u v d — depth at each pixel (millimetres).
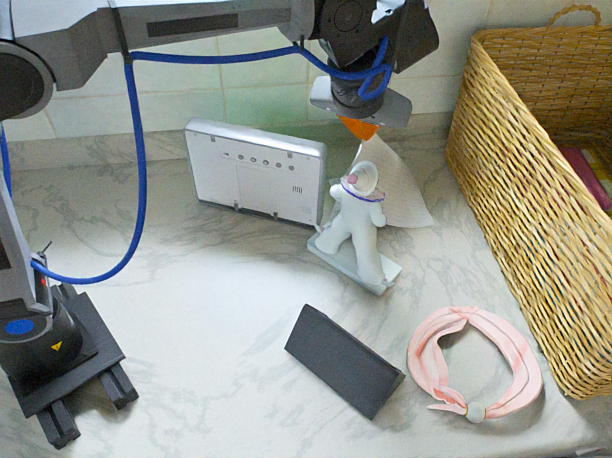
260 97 865
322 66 444
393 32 466
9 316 492
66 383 597
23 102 347
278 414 619
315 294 739
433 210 862
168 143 894
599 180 899
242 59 407
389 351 682
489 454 597
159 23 367
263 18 399
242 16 391
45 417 575
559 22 844
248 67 817
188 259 773
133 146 886
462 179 910
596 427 622
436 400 638
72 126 848
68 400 620
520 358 659
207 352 670
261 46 792
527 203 668
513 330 690
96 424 602
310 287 747
